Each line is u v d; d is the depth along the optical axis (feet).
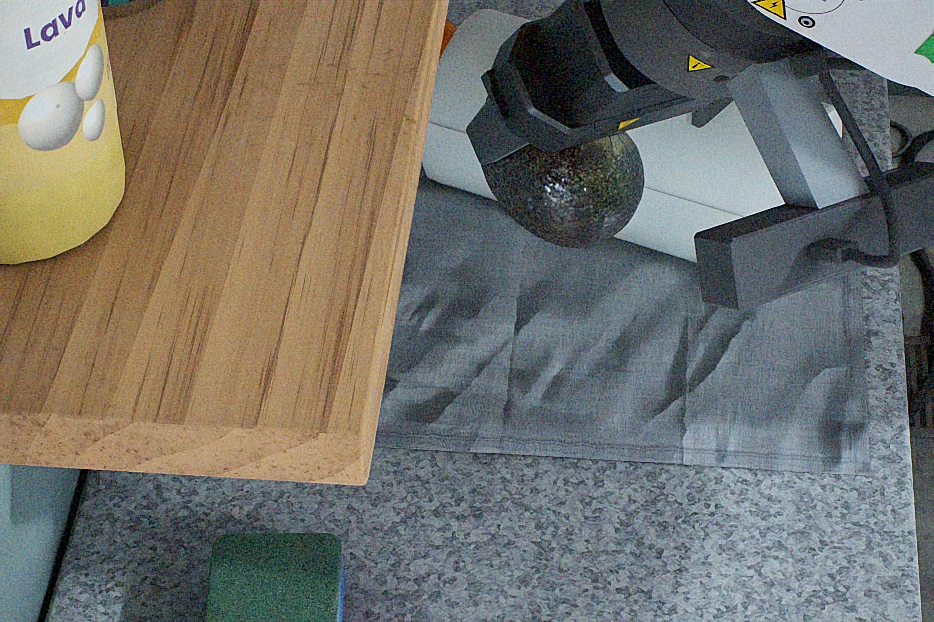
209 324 2.137
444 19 2.574
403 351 4.147
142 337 2.125
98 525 3.860
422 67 2.418
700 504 3.873
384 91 2.389
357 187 2.277
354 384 2.076
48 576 3.788
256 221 2.242
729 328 4.176
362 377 2.082
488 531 3.836
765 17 2.919
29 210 2.147
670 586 3.744
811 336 4.160
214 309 2.151
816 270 2.967
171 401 2.064
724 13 2.917
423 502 3.886
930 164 3.112
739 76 3.048
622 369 4.104
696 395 4.053
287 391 2.071
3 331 2.134
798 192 2.997
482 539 3.824
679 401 4.042
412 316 4.214
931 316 8.096
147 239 2.225
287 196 2.269
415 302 4.241
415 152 2.338
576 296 4.246
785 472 3.923
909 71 2.808
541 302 4.235
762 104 3.019
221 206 2.259
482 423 4.012
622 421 4.010
